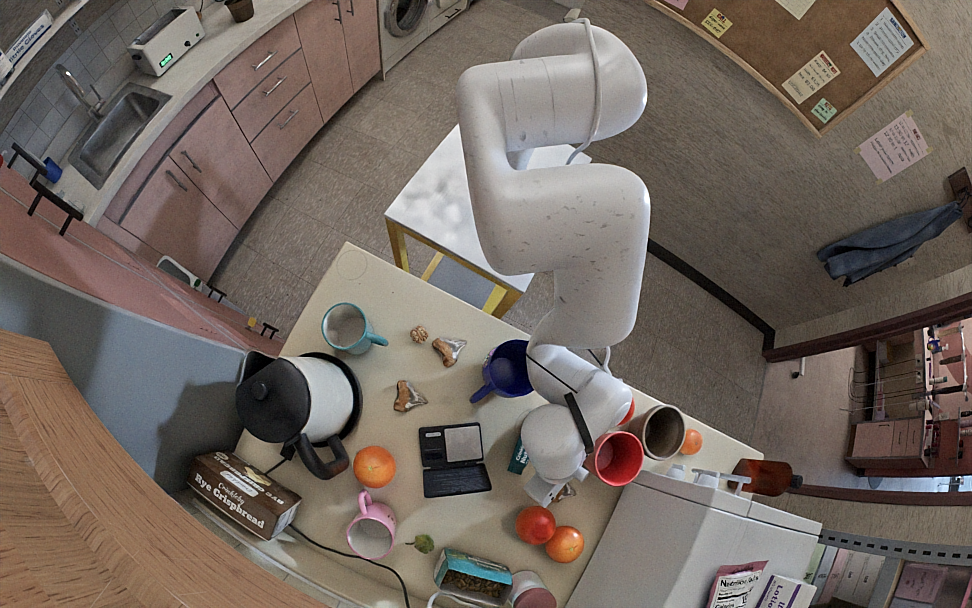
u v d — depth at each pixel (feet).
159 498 0.338
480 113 0.783
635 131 4.095
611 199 0.745
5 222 0.314
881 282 3.217
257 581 0.334
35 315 0.391
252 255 4.971
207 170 3.410
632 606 1.325
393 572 1.607
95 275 0.802
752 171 3.540
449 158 2.498
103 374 0.722
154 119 2.240
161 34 1.968
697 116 3.368
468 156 0.819
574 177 0.768
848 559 1.881
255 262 4.954
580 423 1.240
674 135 3.812
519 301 5.540
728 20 2.084
